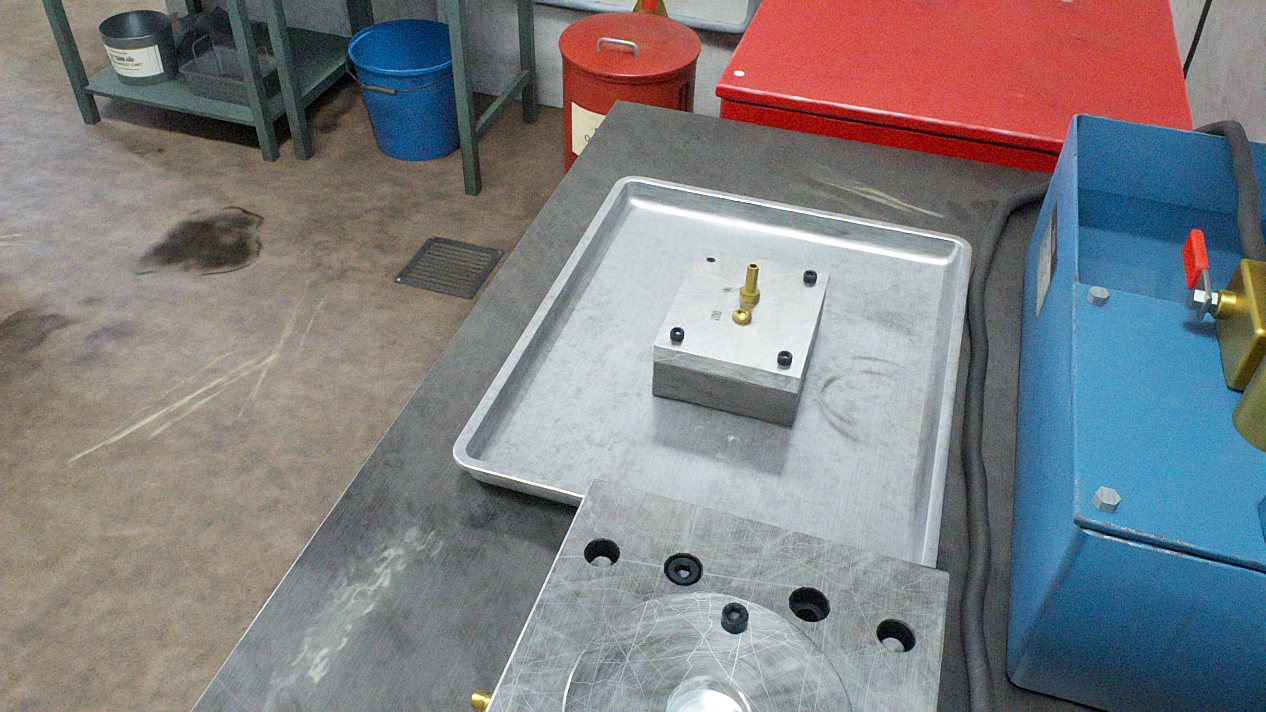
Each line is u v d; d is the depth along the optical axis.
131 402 1.906
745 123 1.022
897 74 1.059
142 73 2.575
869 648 0.382
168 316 2.092
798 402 0.718
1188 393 0.540
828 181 0.945
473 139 2.367
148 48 2.541
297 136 2.509
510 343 0.763
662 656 0.367
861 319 0.789
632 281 0.817
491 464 0.638
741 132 1.008
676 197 0.889
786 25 1.142
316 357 2.012
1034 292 0.764
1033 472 0.613
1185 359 0.561
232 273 2.204
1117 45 1.124
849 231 0.858
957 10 1.183
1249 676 0.502
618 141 0.989
